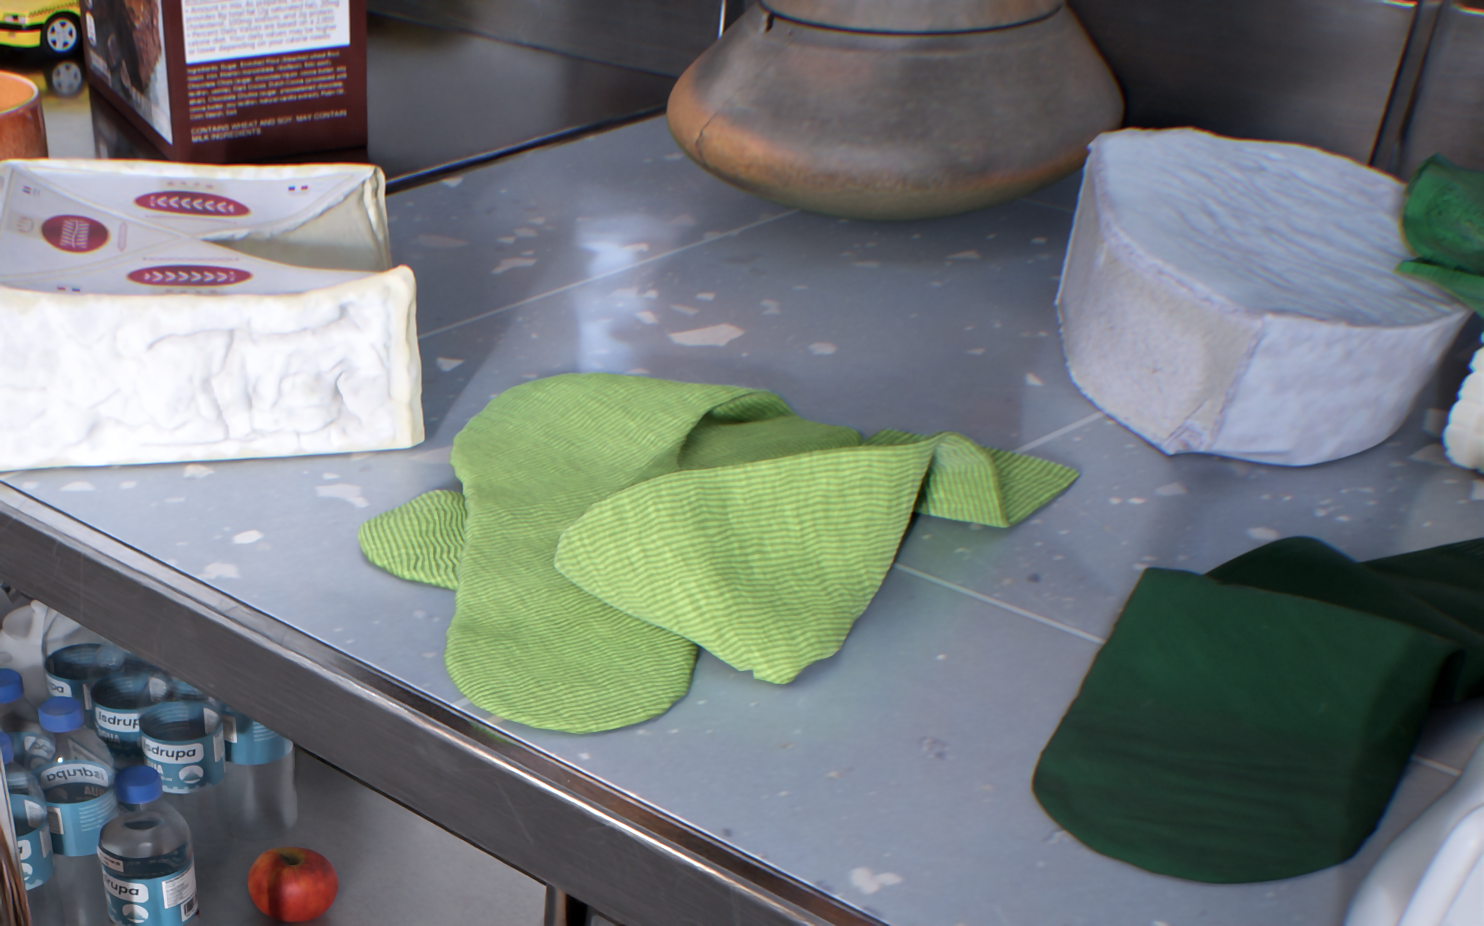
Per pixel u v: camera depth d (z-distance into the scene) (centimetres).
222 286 71.6
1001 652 60.1
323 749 63.5
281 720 64.5
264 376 71.1
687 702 58.6
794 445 69.2
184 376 70.7
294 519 69.4
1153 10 90.7
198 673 67.0
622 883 55.3
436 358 80.5
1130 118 94.0
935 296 83.5
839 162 84.0
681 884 53.4
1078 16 93.4
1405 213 67.2
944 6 82.2
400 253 90.6
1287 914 49.4
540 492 68.7
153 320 69.7
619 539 59.9
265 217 78.8
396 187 100.2
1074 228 80.0
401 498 70.3
